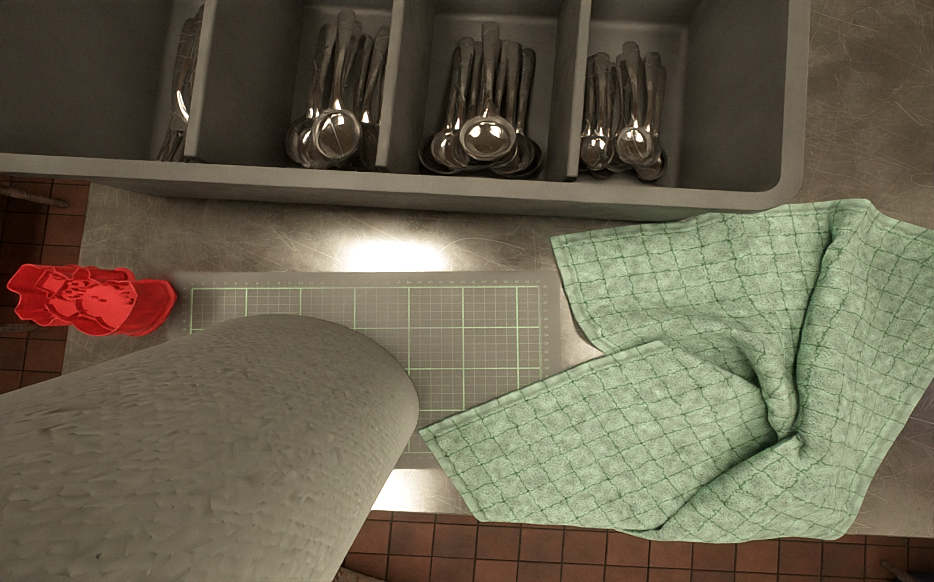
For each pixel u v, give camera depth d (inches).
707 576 45.34
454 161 11.31
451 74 11.81
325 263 11.66
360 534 45.43
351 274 11.54
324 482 5.04
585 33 8.25
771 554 45.54
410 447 11.26
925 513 11.33
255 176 7.80
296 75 11.78
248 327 8.74
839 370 10.33
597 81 11.13
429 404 11.34
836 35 12.15
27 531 2.57
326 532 4.72
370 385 8.33
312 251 11.68
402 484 11.30
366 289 11.52
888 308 11.47
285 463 4.63
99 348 11.48
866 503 11.34
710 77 10.44
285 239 11.69
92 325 9.48
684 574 45.35
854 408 10.42
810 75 12.07
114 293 9.74
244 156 9.66
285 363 6.82
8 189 41.33
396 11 8.26
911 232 11.42
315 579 4.35
